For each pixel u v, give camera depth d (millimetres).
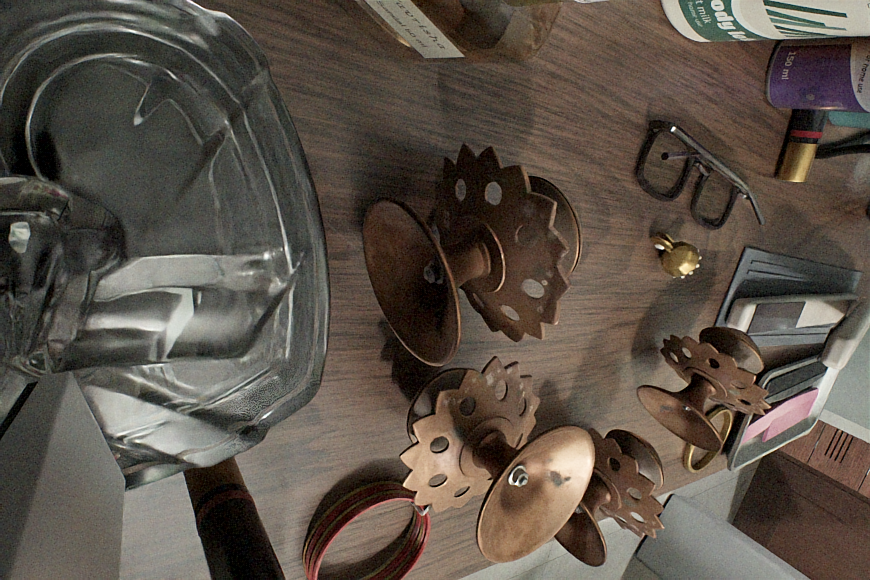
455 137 209
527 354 283
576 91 237
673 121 285
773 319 412
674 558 2333
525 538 200
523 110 224
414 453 198
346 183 190
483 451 206
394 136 194
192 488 179
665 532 2398
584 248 279
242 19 153
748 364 329
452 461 206
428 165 207
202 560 212
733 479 2921
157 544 197
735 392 319
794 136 353
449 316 165
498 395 282
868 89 280
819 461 2526
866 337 641
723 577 2181
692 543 2306
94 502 57
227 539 154
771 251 414
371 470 248
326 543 228
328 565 254
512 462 171
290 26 161
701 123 300
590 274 290
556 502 206
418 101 195
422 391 223
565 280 163
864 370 642
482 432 207
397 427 247
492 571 1788
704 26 242
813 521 2828
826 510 2779
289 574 241
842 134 413
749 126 330
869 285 595
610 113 255
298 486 226
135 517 189
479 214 178
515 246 169
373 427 239
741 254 386
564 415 326
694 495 2653
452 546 307
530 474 203
